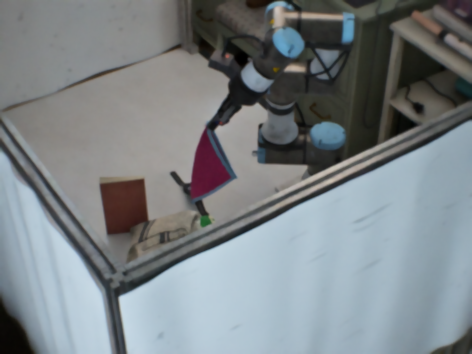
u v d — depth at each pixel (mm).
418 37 2755
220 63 1684
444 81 3085
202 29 3885
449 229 1533
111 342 1843
